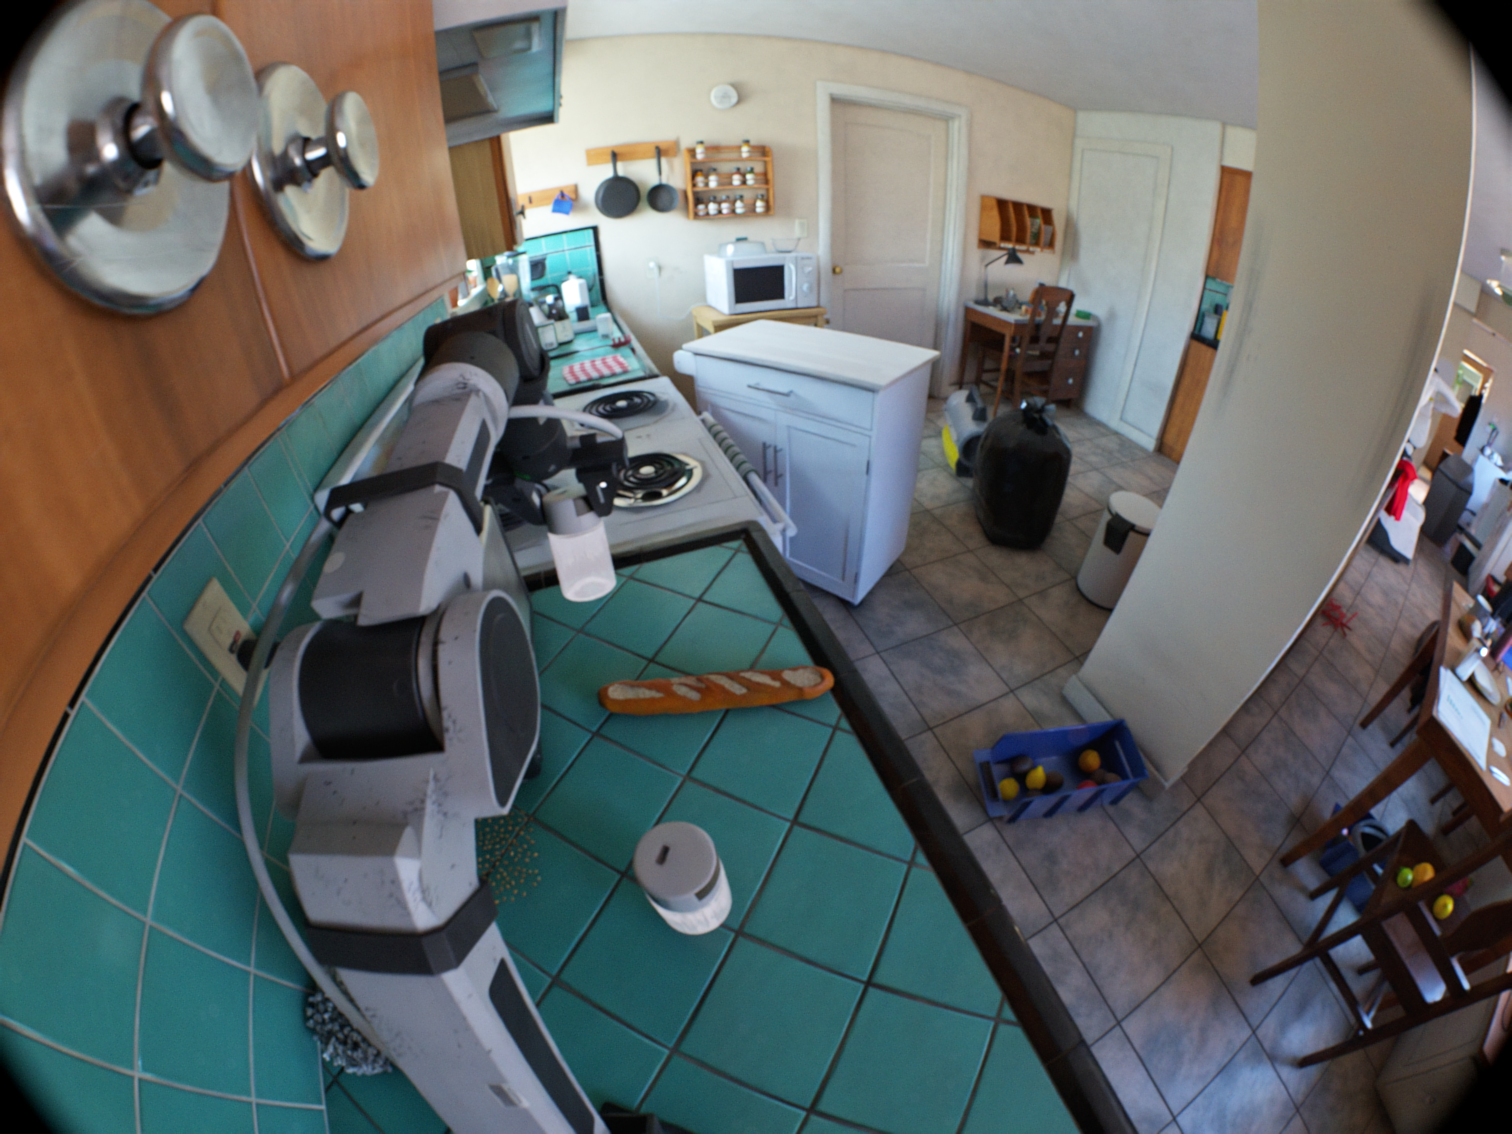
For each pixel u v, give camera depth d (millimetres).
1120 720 1253
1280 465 705
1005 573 2033
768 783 458
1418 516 1603
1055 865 1104
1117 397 3089
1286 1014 543
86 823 118
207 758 259
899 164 2493
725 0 1321
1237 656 889
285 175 103
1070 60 1479
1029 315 2891
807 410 1514
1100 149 2324
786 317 2398
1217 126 1478
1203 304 2256
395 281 229
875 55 1940
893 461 1590
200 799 235
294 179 109
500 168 886
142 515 59
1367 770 976
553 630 624
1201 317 2319
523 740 167
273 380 113
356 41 131
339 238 147
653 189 2161
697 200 2240
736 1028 289
